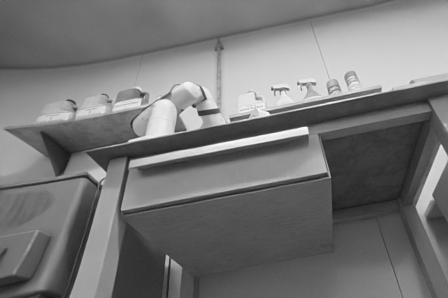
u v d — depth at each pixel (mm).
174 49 2176
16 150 1770
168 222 760
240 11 2055
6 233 746
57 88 2087
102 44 2128
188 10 2011
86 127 1573
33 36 2088
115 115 1535
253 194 706
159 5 1970
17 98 2053
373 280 1087
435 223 1173
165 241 838
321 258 1159
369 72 1727
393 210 1138
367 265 1120
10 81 2163
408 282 1067
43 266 681
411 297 1038
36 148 1654
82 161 1656
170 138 767
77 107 1758
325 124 772
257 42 2069
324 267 1138
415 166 941
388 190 1095
